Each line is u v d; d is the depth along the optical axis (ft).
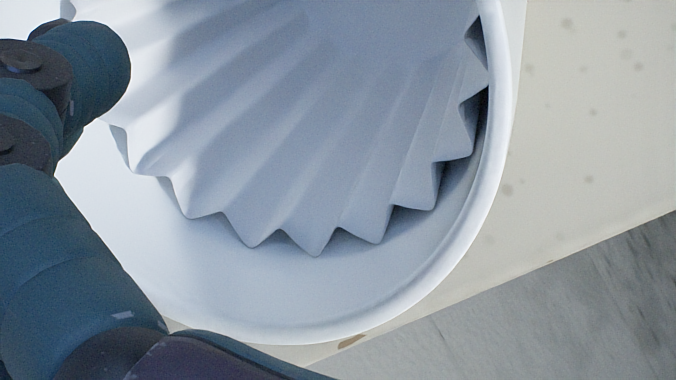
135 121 1.109
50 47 0.697
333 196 1.105
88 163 1.106
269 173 1.121
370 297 1.008
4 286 0.566
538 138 1.200
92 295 0.553
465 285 1.272
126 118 1.111
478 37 0.994
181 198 1.107
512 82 0.910
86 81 0.698
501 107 0.913
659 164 1.166
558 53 1.170
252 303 1.060
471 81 1.002
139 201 1.109
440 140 1.027
